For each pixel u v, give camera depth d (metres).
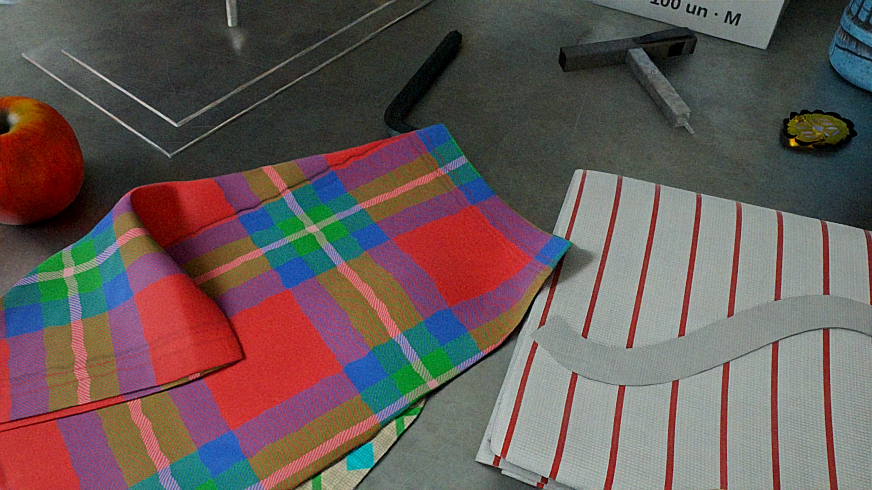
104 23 0.552
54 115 0.397
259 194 0.418
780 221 0.396
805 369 0.337
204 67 0.509
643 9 0.562
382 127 0.473
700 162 0.450
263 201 0.416
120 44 0.529
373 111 0.484
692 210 0.402
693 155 0.455
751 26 0.529
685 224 0.396
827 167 0.447
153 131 0.464
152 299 0.351
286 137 0.465
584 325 0.353
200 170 0.443
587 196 0.408
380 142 0.438
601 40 0.544
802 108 0.488
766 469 0.300
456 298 0.368
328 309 0.361
